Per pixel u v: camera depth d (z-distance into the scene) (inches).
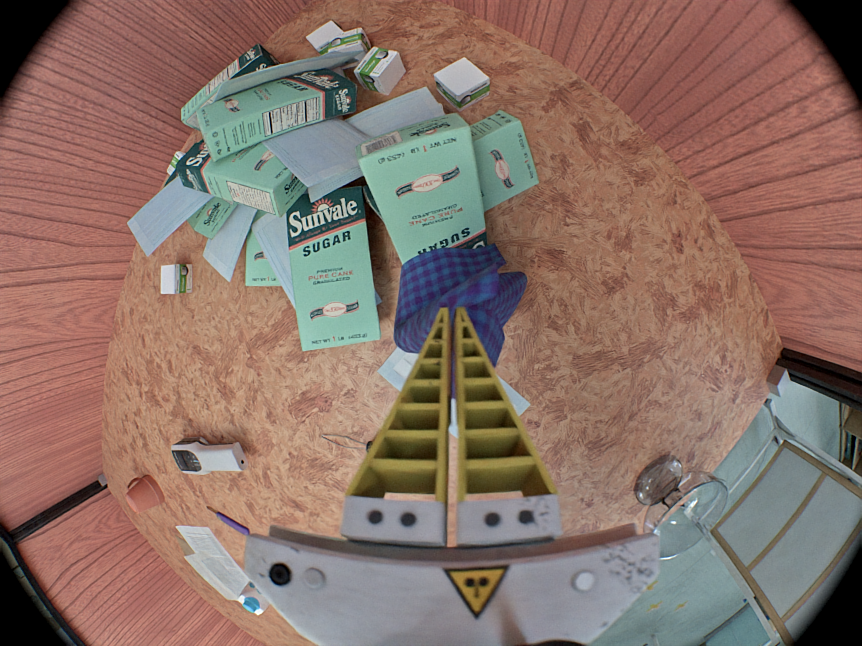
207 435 19.13
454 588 2.29
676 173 12.46
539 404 15.28
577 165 13.45
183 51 9.88
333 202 12.89
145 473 22.51
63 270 11.53
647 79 8.93
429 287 11.65
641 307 13.87
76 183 9.22
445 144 8.58
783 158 5.11
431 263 11.97
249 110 9.05
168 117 13.28
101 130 8.73
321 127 11.46
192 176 10.25
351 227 13.09
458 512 3.06
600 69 10.79
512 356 15.18
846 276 4.11
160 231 10.08
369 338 13.59
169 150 15.60
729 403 13.40
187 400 19.04
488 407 4.13
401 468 3.56
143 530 26.35
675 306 13.52
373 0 13.21
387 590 2.30
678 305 13.48
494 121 10.78
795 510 18.70
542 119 13.35
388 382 16.25
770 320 12.16
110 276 17.21
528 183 12.87
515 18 11.05
